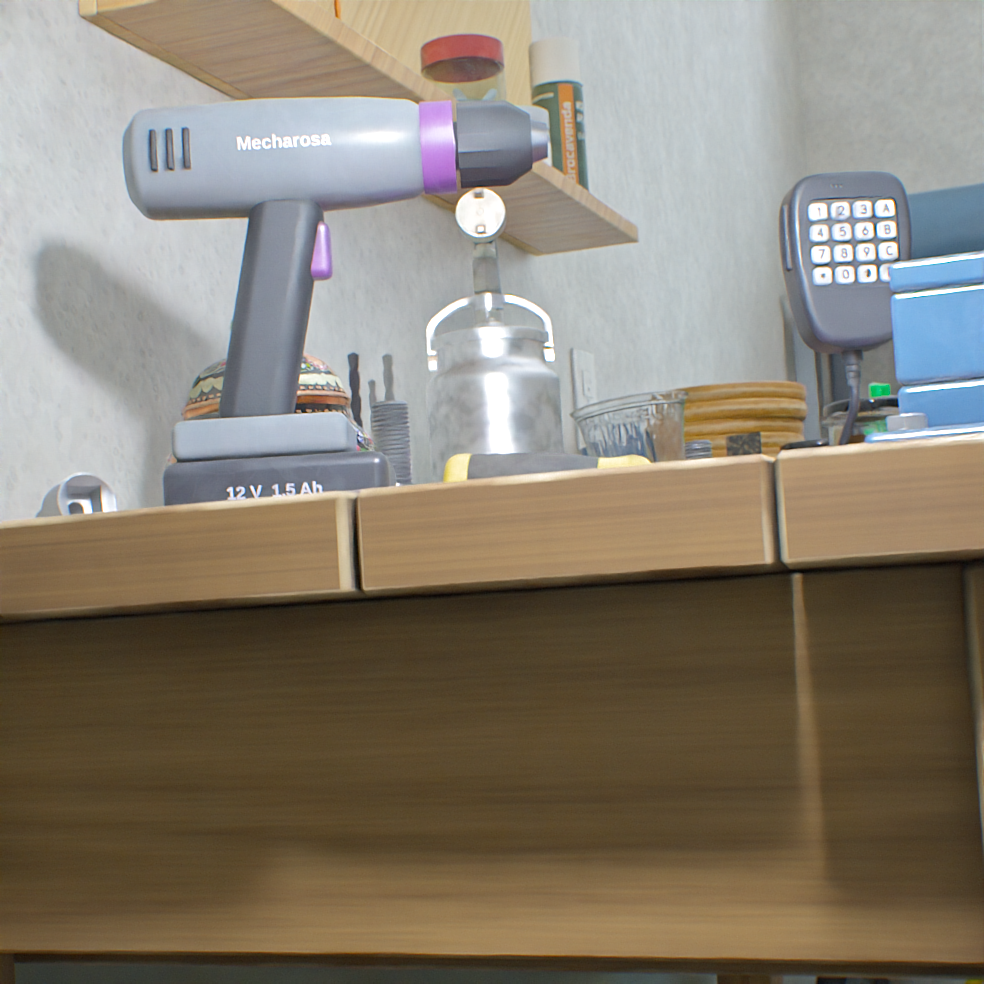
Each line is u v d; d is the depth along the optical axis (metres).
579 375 1.923
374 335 1.419
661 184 2.369
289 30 1.086
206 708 0.673
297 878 0.657
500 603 0.632
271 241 0.853
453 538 0.605
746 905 0.597
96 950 0.688
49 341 0.988
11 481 0.945
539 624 0.626
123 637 0.688
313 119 0.845
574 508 0.590
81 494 0.860
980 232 3.121
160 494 1.088
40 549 0.661
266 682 0.665
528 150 0.856
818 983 2.738
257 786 0.665
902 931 0.578
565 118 1.701
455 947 0.634
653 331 2.267
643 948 0.609
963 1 3.427
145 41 1.091
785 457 0.563
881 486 0.551
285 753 0.661
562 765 0.622
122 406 1.055
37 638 0.702
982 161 3.404
